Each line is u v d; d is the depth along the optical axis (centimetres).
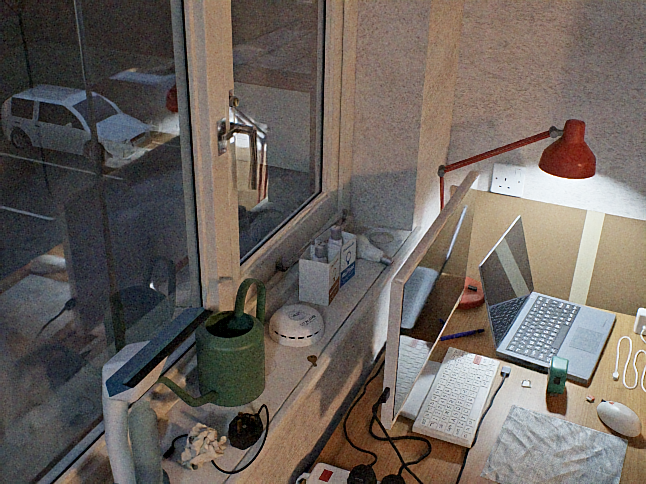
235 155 134.4
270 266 158.4
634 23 176.8
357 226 190.6
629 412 155.9
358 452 149.1
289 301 159.0
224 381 126.5
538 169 200.7
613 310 205.8
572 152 174.1
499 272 180.3
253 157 129.8
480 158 181.9
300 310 149.3
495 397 164.8
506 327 182.9
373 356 180.0
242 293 129.6
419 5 164.4
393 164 183.1
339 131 179.0
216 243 131.8
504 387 167.9
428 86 175.4
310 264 154.4
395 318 128.0
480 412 156.8
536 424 157.3
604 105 187.2
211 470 116.2
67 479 108.9
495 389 167.2
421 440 152.3
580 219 201.3
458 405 157.9
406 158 181.1
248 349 124.9
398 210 188.0
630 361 177.4
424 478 143.4
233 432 119.9
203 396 124.2
